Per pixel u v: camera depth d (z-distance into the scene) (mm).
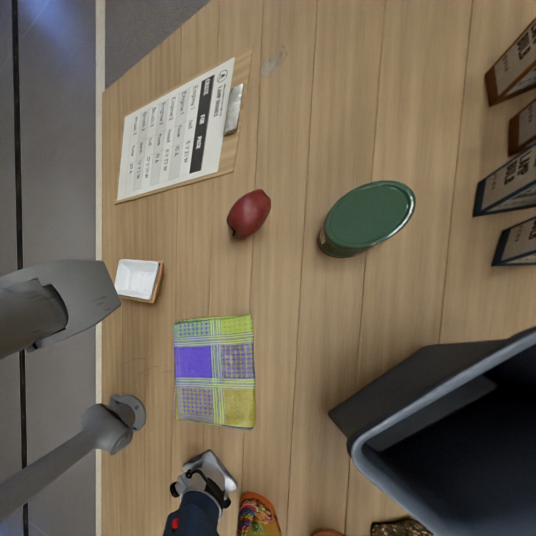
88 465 1830
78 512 1931
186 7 1212
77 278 203
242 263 363
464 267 241
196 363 401
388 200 241
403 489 193
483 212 227
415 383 216
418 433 260
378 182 243
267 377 350
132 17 1403
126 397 495
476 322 238
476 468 195
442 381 176
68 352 1906
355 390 294
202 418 390
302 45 308
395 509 278
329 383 308
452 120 241
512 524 160
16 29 2118
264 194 292
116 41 1480
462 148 238
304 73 308
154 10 1317
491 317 233
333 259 300
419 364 236
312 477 324
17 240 2281
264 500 351
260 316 352
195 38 388
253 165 348
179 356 415
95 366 1731
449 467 210
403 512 274
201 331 393
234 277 370
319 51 298
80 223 1751
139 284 448
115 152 497
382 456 271
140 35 1377
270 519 312
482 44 228
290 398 334
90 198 1678
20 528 2525
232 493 388
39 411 2198
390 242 270
